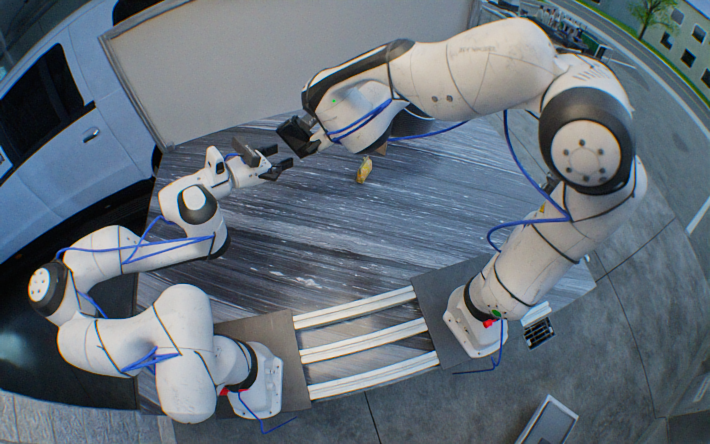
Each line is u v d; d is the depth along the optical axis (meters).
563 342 1.433
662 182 2.236
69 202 1.335
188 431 1.176
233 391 0.525
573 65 0.203
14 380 0.922
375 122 0.475
